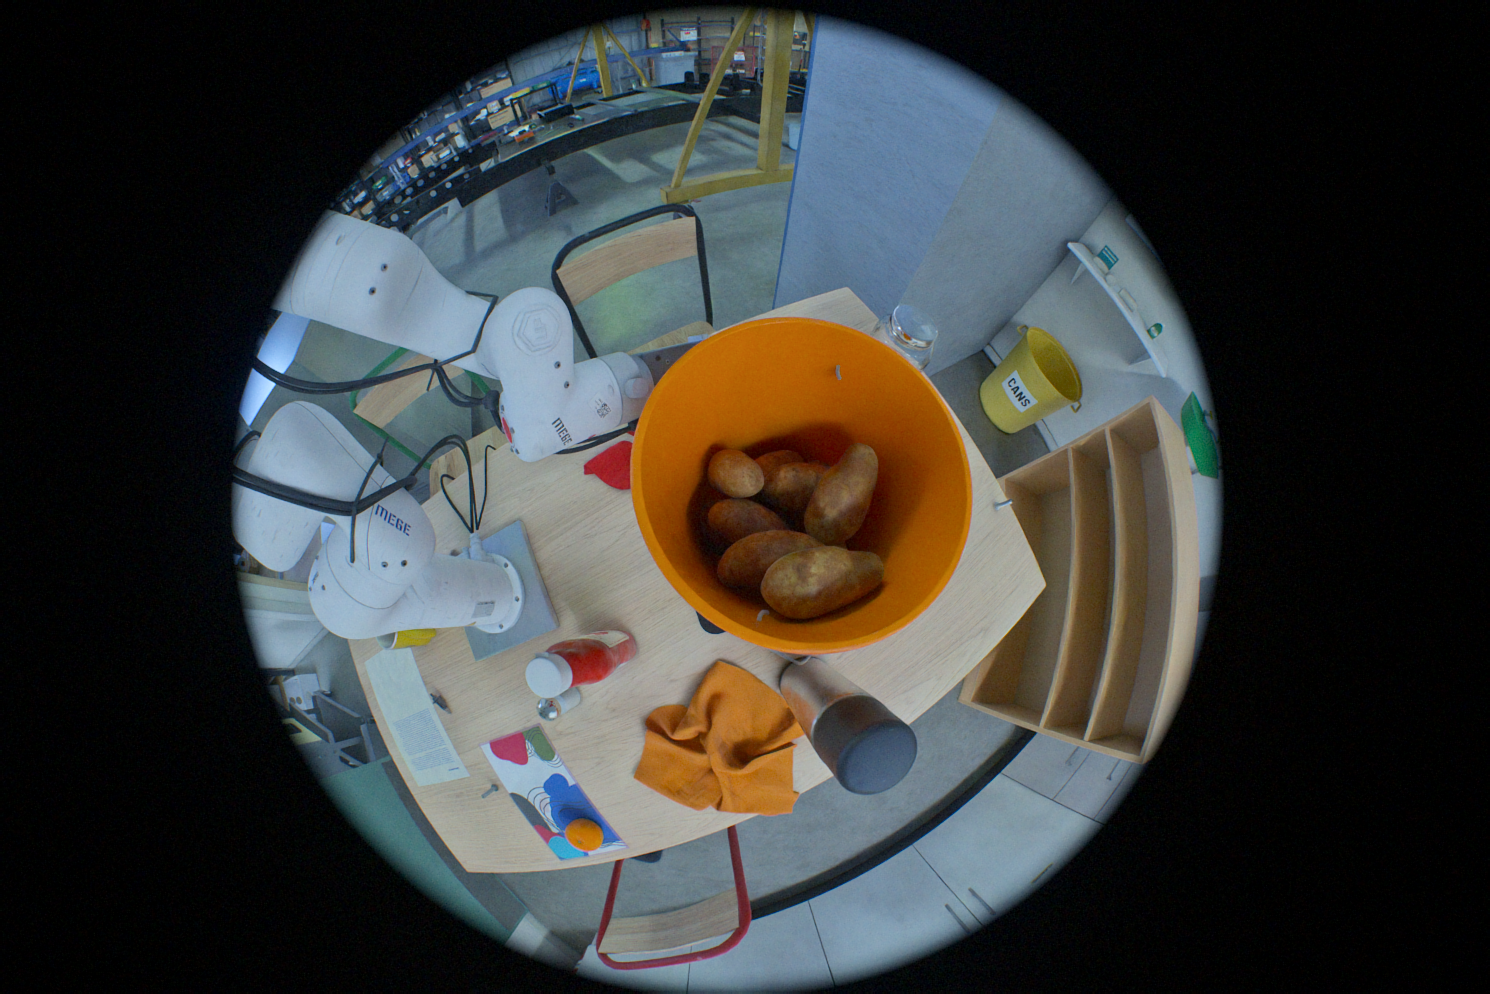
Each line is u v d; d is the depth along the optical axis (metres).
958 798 0.936
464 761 0.388
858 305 0.615
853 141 0.417
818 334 0.272
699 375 0.276
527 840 0.353
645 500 0.227
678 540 0.288
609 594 0.476
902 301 0.642
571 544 0.493
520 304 0.197
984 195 0.350
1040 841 0.406
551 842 0.356
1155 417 0.427
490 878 0.719
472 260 1.716
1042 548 1.128
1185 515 0.346
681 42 2.374
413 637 0.371
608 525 0.501
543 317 0.212
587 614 0.468
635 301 1.522
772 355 0.298
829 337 0.272
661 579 0.483
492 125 2.917
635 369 0.312
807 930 0.566
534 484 0.516
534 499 0.509
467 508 0.504
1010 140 0.210
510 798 0.377
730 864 0.899
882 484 0.356
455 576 0.325
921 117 0.266
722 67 0.723
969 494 0.226
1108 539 0.740
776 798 0.395
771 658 0.456
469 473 0.420
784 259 0.911
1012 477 1.183
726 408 0.348
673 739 0.421
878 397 0.303
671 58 2.622
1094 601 0.689
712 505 0.402
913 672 0.447
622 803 0.391
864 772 0.189
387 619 0.219
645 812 0.388
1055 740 0.768
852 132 0.399
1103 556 0.726
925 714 1.067
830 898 0.704
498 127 3.039
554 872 0.833
